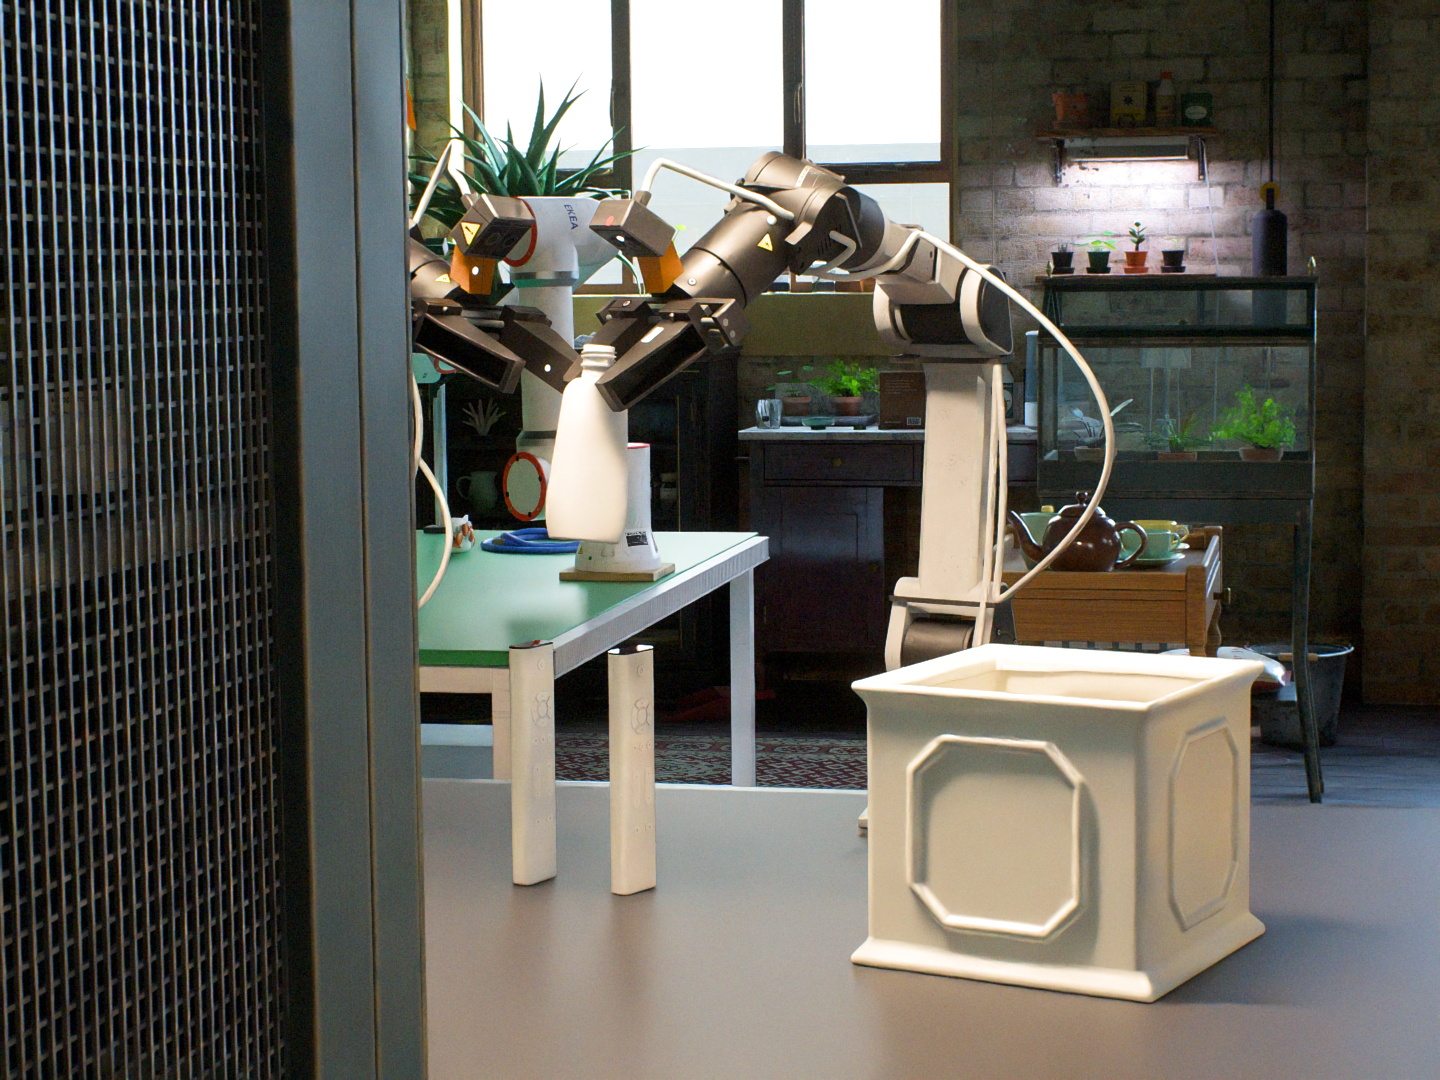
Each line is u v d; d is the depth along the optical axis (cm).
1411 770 693.5
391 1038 99.7
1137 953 169.2
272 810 90.4
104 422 77.7
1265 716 731.4
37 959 74.3
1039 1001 169.2
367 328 96.5
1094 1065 155.6
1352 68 803.3
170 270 92.9
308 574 91.1
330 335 92.9
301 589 90.8
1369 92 781.5
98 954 78.2
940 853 175.4
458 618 423.3
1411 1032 161.4
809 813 228.2
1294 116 808.2
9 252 72.0
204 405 84.6
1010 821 172.7
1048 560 215.3
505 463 868.1
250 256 90.1
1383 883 200.1
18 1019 73.0
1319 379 814.3
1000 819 173.0
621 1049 159.9
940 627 224.1
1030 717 171.3
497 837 220.0
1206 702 176.3
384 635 98.6
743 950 182.7
